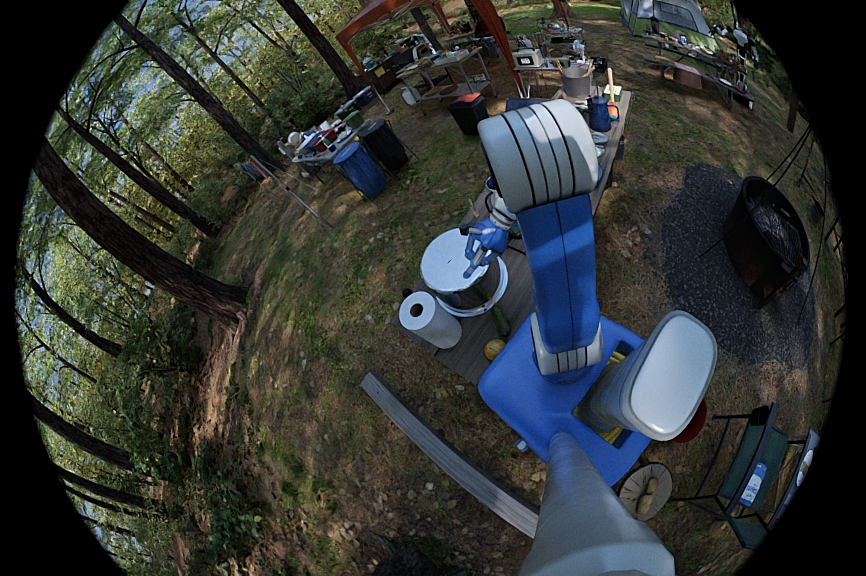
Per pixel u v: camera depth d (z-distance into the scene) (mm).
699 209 1208
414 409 1664
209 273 6277
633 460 318
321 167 4729
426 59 3015
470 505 1199
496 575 862
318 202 3890
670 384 173
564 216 209
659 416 166
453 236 906
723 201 1079
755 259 674
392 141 2684
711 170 1197
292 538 1466
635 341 417
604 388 351
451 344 900
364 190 2849
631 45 2540
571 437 325
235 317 3520
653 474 622
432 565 1023
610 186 1693
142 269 2033
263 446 2141
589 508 65
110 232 1413
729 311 877
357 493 1515
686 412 150
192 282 2811
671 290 1183
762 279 645
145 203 11893
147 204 11792
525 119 169
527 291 878
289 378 2377
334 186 3883
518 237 973
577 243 225
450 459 1326
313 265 3050
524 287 890
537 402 464
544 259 243
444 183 2589
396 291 2210
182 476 2590
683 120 1496
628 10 2558
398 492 1414
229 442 2454
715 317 937
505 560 909
